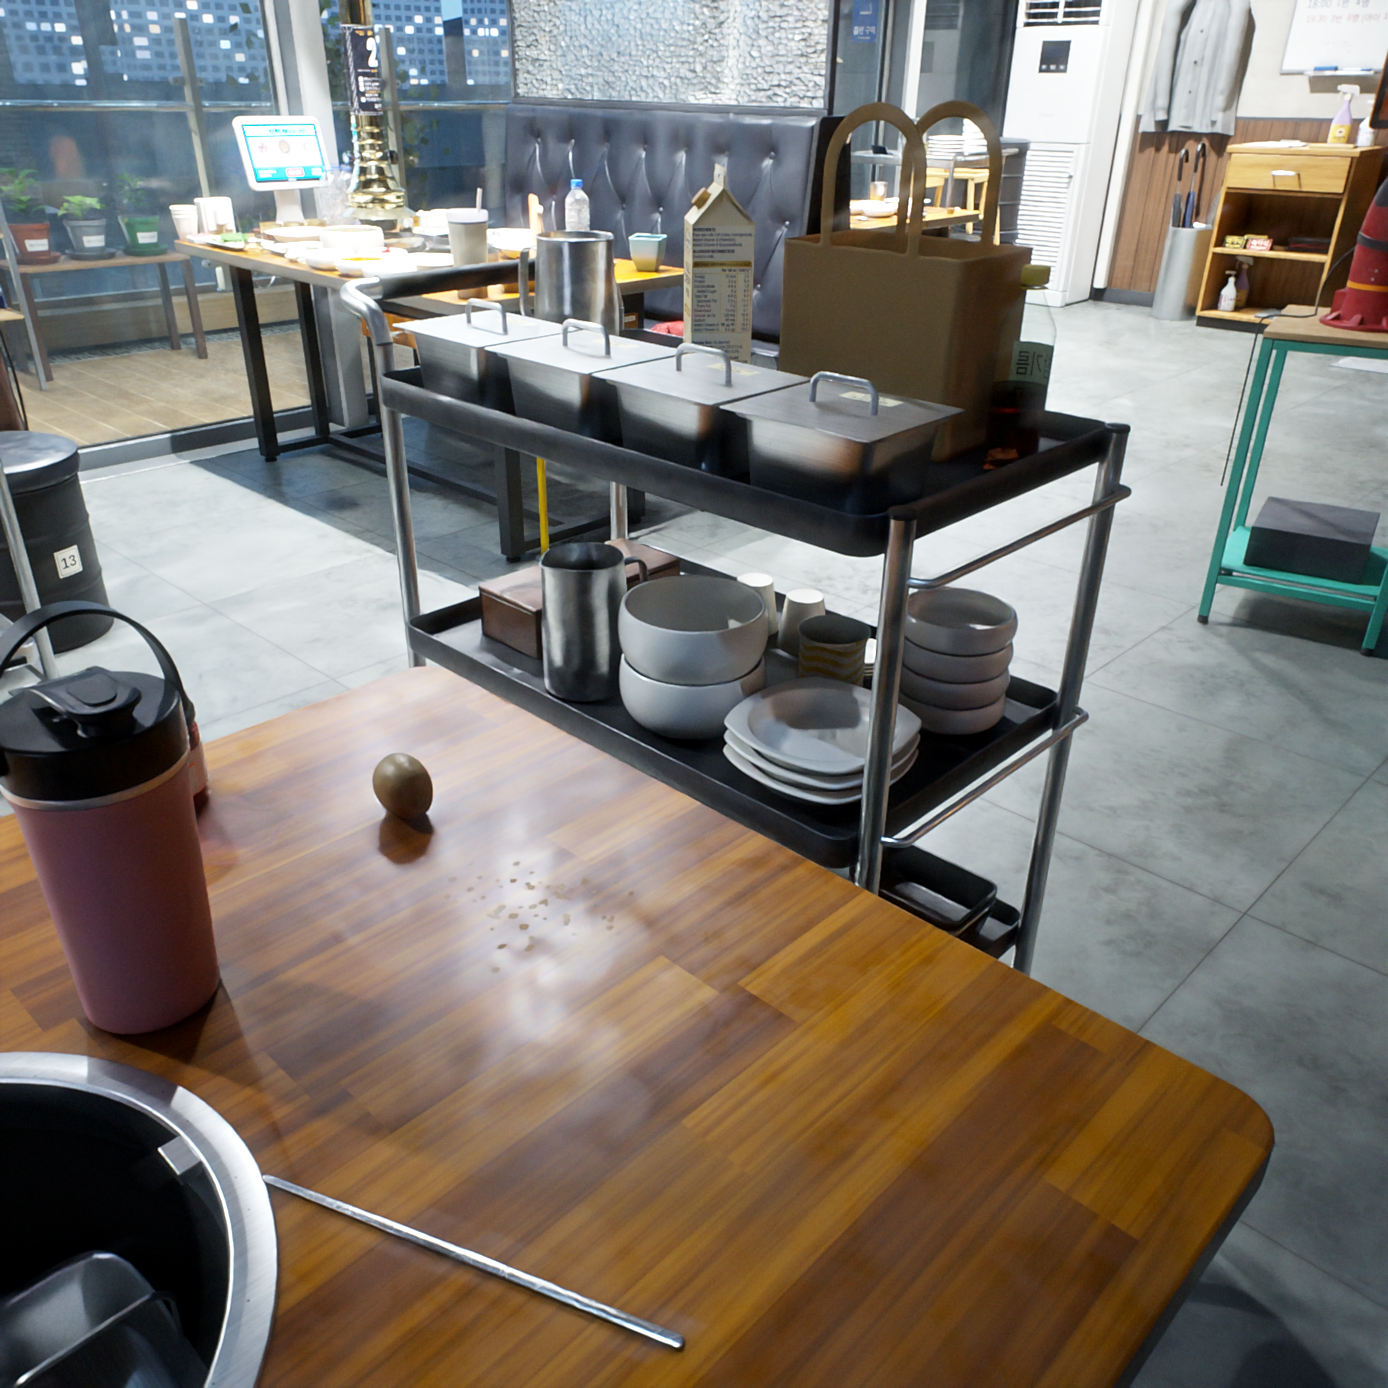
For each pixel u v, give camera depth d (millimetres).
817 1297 555
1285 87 6269
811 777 1222
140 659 2774
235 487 3909
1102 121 6709
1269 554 2930
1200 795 2298
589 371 1232
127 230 5297
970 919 1529
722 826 897
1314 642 2924
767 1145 632
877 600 3132
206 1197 631
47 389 5004
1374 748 2467
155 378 5230
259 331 3978
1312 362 5744
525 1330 539
